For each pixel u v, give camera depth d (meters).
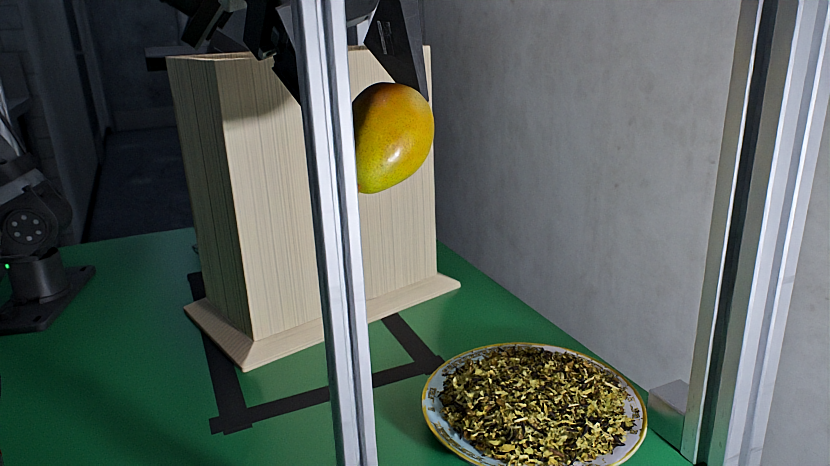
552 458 0.444
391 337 0.661
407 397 0.554
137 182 4.849
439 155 1.302
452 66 1.181
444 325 0.683
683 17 0.674
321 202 0.280
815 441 0.618
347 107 0.272
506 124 1.040
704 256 0.705
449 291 0.768
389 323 0.692
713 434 0.435
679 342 0.763
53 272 0.762
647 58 0.731
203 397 0.566
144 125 7.435
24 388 0.592
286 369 0.607
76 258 0.930
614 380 0.529
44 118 2.837
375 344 0.648
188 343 0.665
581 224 0.901
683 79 0.689
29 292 0.749
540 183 0.979
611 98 0.799
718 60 0.644
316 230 0.297
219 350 0.648
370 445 0.333
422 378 0.583
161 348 0.657
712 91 0.657
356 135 0.401
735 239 0.400
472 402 0.495
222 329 0.667
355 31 1.045
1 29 2.672
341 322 0.303
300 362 0.619
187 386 0.585
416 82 0.441
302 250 0.638
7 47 2.699
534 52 0.934
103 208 4.164
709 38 0.649
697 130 0.683
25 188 0.715
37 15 3.220
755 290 0.384
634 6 0.736
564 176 0.918
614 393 0.512
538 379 0.514
